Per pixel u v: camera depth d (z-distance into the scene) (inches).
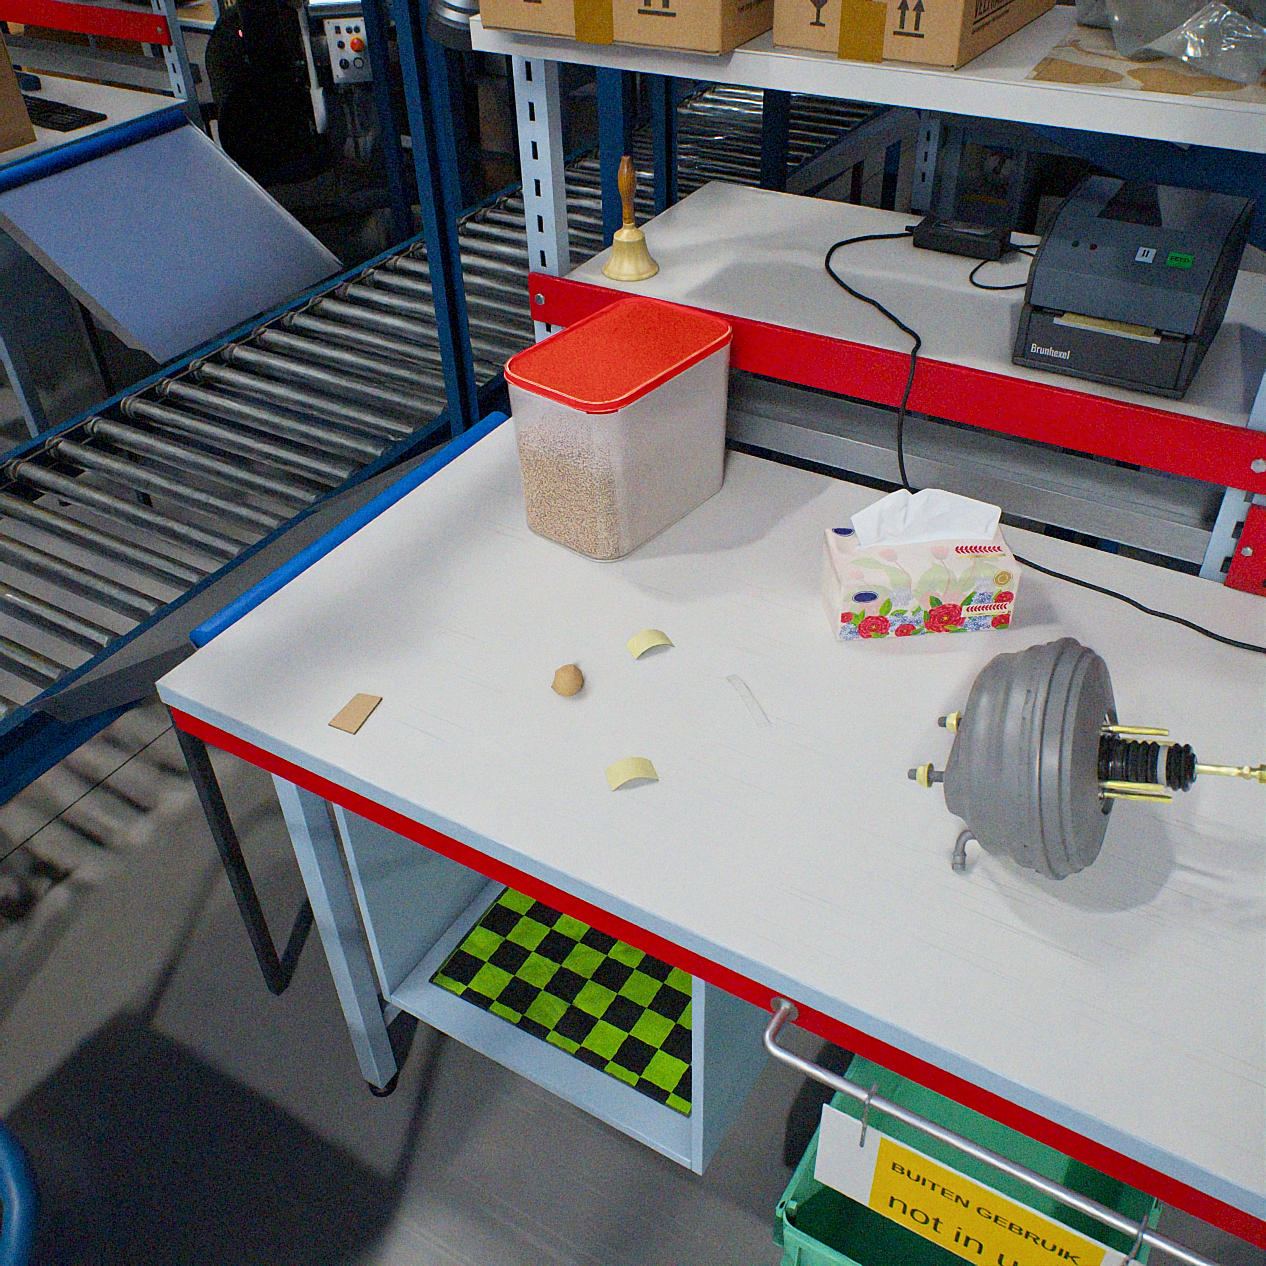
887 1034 40.58
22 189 112.63
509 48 55.67
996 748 41.10
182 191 121.40
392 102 142.94
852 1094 40.48
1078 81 44.96
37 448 100.45
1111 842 45.88
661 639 55.44
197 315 114.81
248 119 199.76
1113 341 55.69
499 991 64.43
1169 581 58.30
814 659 54.62
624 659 55.01
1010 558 54.39
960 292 65.77
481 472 67.92
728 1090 56.43
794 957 42.29
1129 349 55.51
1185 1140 36.77
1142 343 55.06
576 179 148.39
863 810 47.50
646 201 140.59
